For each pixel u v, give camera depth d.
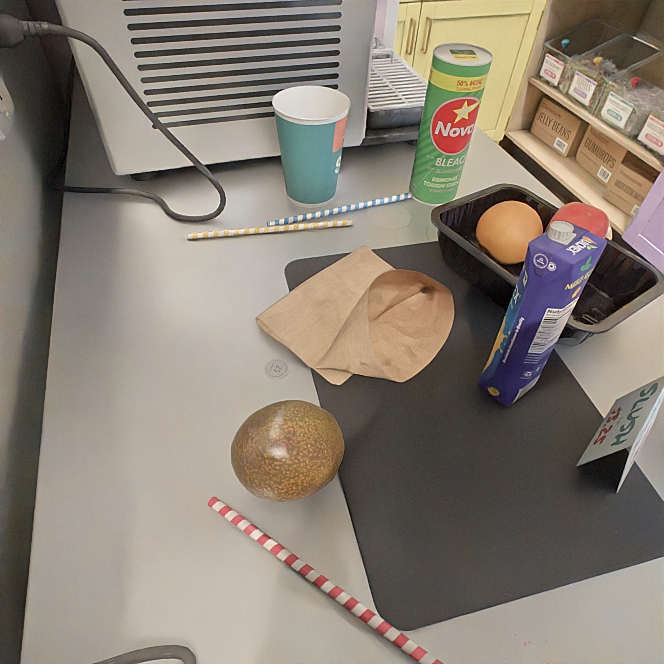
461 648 0.306
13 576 0.375
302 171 0.585
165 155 0.622
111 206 0.616
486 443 0.401
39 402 0.498
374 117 0.691
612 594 0.330
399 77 0.763
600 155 2.002
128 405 0.418
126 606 0.315
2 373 0.430
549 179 2.190
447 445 0.399
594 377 0.456
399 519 0.356
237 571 0.332
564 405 0.429
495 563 0.338
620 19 2.065
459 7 1.761
